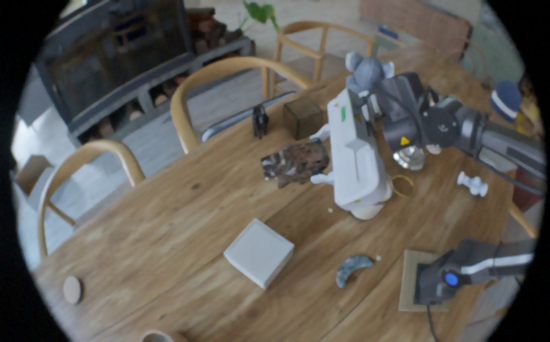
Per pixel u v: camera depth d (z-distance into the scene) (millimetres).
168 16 1381
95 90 1331
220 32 1873
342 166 362
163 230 505
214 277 446
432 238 478
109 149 769
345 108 320
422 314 372
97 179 1531
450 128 232
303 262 466
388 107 311
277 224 519
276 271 420
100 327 339
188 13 1700
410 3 2588
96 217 518
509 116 760
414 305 380
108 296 392
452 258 310
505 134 173
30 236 1150
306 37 2900
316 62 1155
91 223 503
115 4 1017
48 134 1961
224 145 658
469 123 209
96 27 1029
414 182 576
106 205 900
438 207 527
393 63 982
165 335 299
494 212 499
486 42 1974
